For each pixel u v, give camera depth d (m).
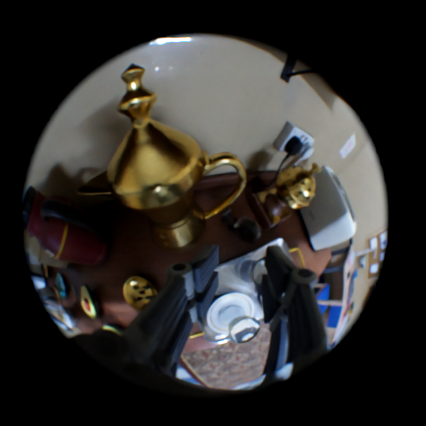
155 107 0.102
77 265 0.171
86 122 0.055
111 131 0.101
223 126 0.168
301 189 0.149
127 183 0.053
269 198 0.261
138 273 0.209
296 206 0.177
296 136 0.164
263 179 0.346
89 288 0.141
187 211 0.141
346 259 0.396
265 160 0.290
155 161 0.054
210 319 0.171
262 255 0.251
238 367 0.432
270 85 0.073
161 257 0.231
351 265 0.333
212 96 0.106
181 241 0.174
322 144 0.209
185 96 0.099
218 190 0.315
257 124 0.168
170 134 0.057
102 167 0.151
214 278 0.092
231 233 0.270
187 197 0.090
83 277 0.164
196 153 0.070
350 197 0.484
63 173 0.087
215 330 0.158
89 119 0.055
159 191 0.060
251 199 0.289
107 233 0.156
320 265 0.249
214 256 0.090
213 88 0.092
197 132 0.170
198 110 0.128
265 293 0.068
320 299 0.493
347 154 0.230
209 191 0.311
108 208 0.236
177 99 0.100
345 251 0.577
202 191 0.309
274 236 0.278
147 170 0.053
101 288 0.170
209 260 0.075
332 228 0.179
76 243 0.104
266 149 0.245
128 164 0.050
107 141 0.112
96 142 0.100
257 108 0.130
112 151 0.135
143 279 0.191
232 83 0.082
